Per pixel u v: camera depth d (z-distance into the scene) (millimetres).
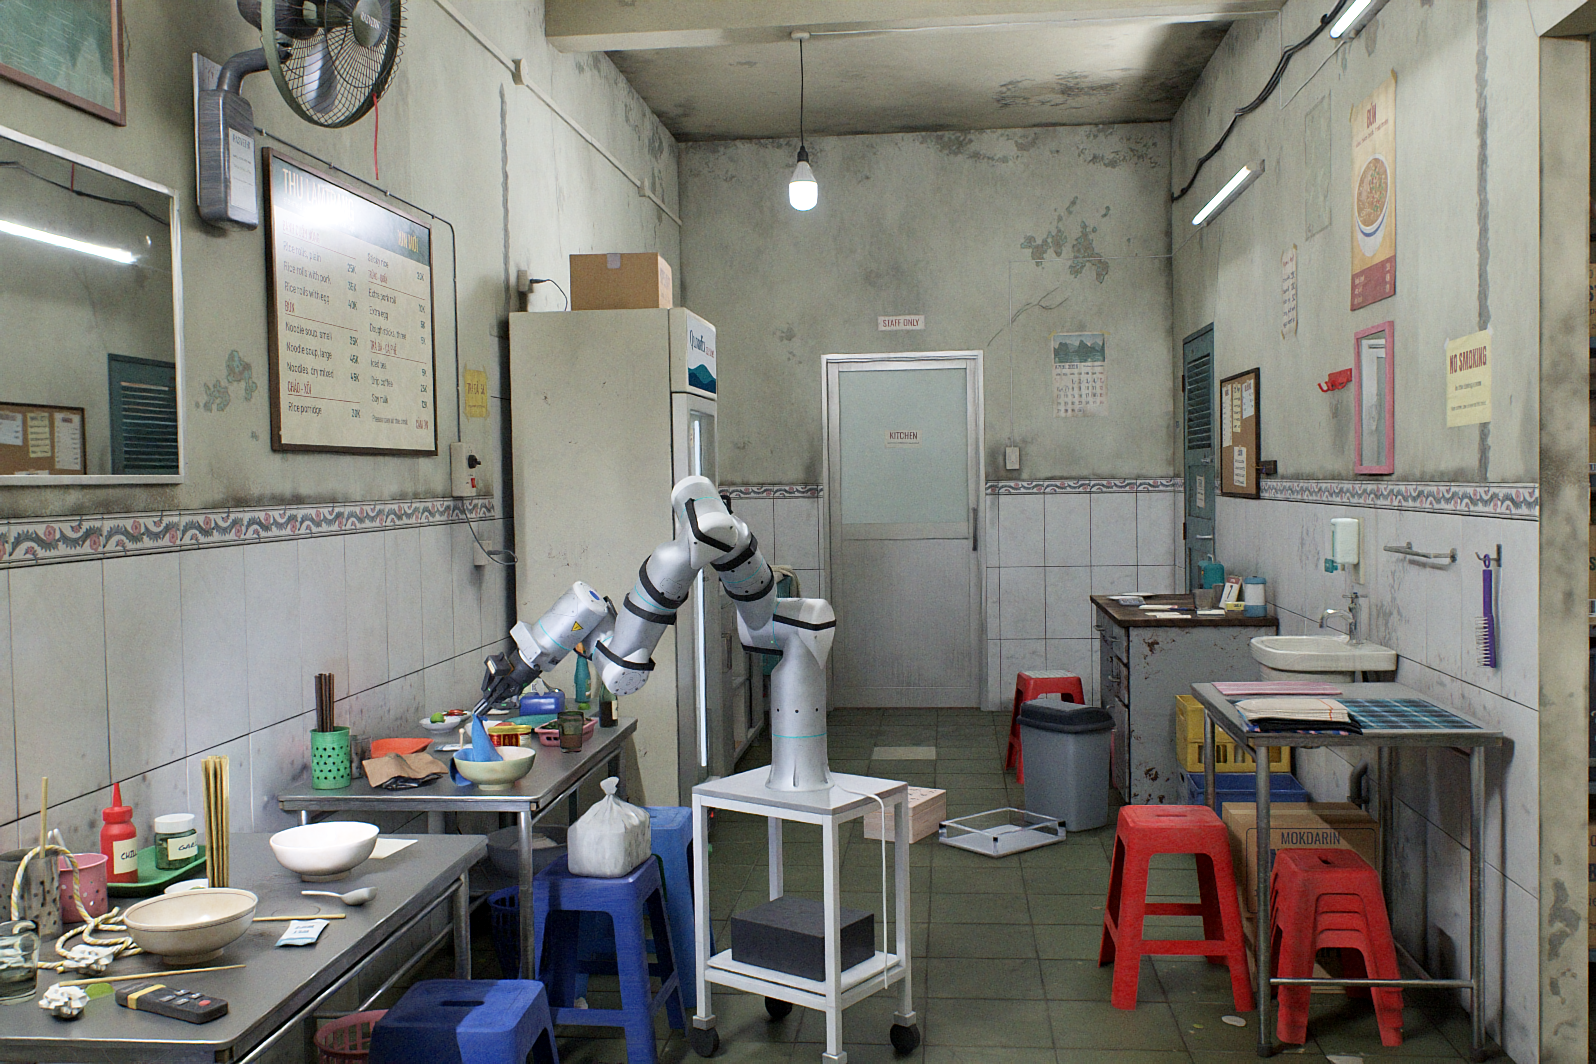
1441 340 3526
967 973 3752
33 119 2312
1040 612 7833
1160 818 3590
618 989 3681
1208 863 3755
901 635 7987
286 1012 1848
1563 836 2981
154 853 2511
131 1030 1734
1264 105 5425
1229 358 6166
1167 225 7685
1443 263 3504
